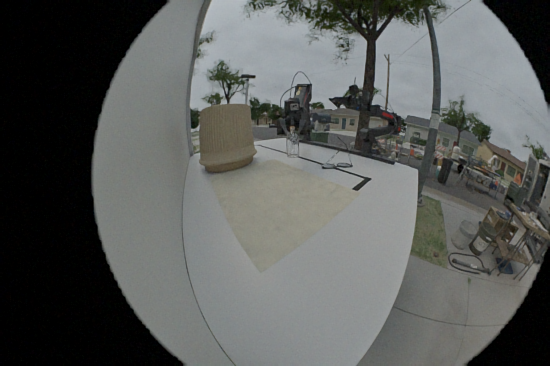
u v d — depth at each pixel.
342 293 0.117
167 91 0.110
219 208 0.228
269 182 0.365
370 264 0.156
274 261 0.150
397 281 0.125
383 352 0.253
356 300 0.108
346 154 0.759
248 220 0.215
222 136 0.358
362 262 0.160
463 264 0.689
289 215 0.246
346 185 0.388
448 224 1.374
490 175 3.026
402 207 0.292
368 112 0.649
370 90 1.614
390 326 0.435
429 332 0.269
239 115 0.386
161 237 0.061
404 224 0.235
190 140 0.564
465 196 2.231
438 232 1.281
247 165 0.482
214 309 0.061
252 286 0.109
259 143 0.945
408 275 0.818
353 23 1.145
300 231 0.211
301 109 0.568
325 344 0.058
